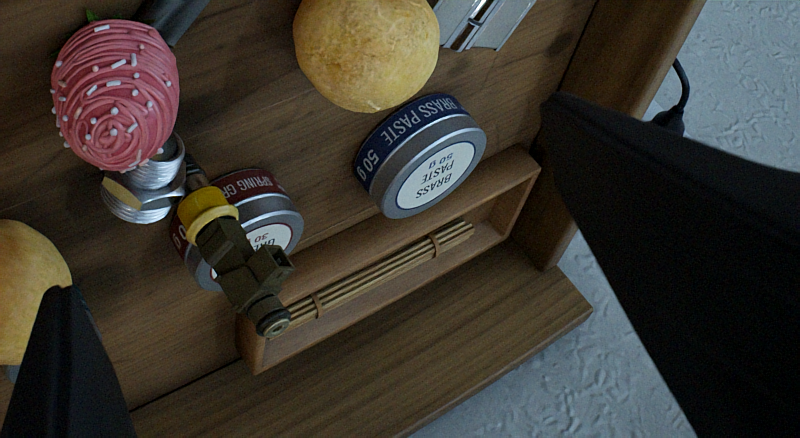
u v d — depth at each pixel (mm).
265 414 476
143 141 236
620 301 89
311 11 293
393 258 496
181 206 312
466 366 518
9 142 271
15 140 272
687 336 78
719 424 77
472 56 418
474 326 539
